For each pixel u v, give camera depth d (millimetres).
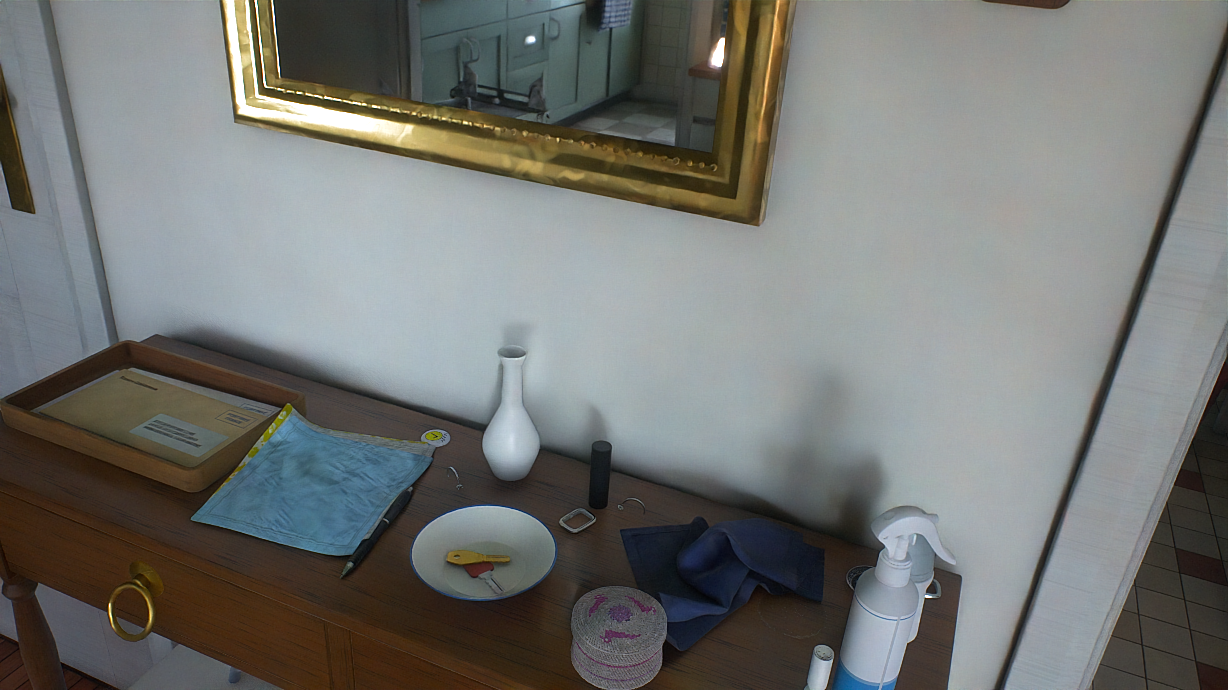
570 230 919
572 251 928
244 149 1042
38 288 1291
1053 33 689
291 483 930
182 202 1113
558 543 883
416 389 1087
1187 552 2231
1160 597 2080
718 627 799
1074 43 686
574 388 996
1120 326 754
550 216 921
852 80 758
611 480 979
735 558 853
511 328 996
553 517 918
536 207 923
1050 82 703
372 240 1022
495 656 754
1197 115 675
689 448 968
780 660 770
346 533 868
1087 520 814
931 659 782
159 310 1209
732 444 946
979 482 856
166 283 1182
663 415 964
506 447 938
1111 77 686
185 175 1093
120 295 1227
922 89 740
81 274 1216
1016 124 724
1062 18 683
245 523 873
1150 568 2169
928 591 857
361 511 898
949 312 804
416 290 1026
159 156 1097
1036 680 899
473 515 880
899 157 768
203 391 1062
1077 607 851
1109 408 767
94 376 1082
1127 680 1854
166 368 1105
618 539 894
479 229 961
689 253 878
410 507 917
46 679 1105
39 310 1311
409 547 865
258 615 862
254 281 1119
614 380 971
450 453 1004
